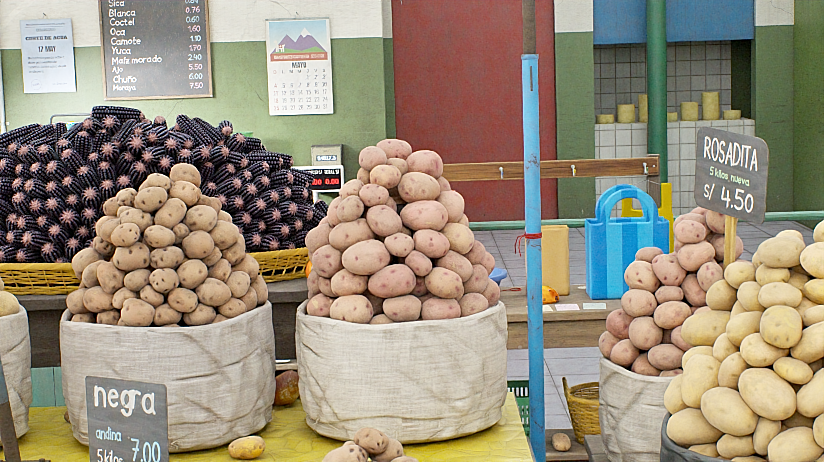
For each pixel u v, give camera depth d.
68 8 5.811
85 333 3.068
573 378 7.579
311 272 3.236
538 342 3.651
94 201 3.593
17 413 3.186
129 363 3.028
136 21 5.808
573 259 11.563
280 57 5.827
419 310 3.073
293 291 3.552
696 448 2.732
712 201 3.211
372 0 5.808
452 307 3.080
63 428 3.350
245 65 5.842
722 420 2.631
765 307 2.725
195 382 3.048
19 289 3.608
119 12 5.803
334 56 5.838
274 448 3.127
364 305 3.074
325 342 3.085
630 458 3.256
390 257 3.151
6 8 5.811
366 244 3.072
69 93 5.856
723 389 2.679
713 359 2.740
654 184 5.823
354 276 3.090
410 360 3.043
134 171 3.598
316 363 3.113
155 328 3.022
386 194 3.119
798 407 2.596
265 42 5.830
